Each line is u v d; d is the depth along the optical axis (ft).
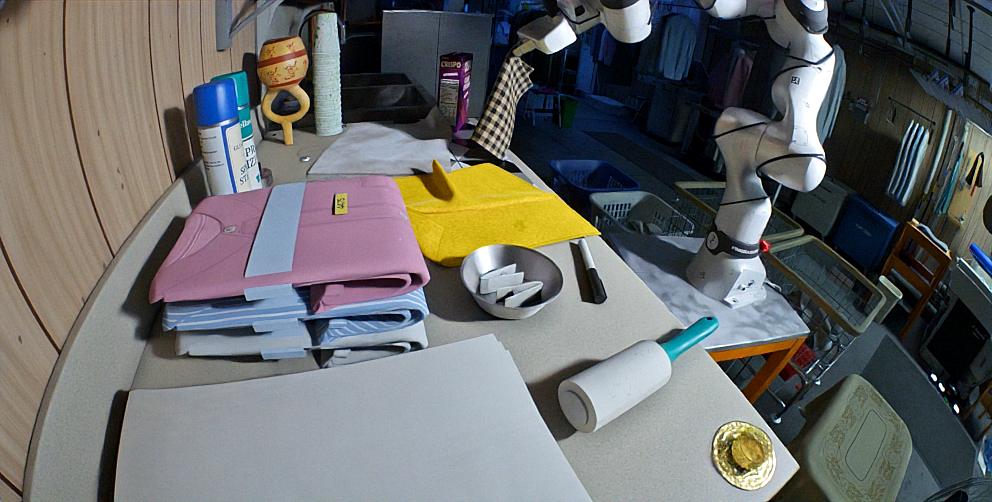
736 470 0.818
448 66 2.848
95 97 0.646
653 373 0.981
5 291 0.247
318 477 0.620
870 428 2.265
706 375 1.155
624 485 0.814
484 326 1.297
